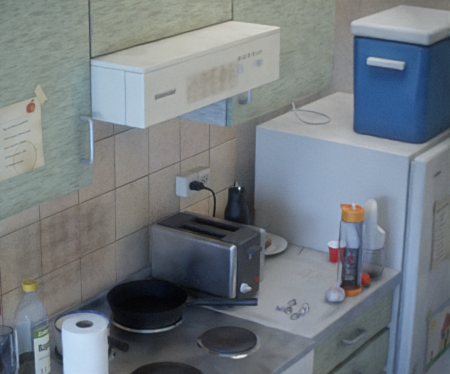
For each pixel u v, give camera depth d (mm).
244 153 3665
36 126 2332
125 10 2492
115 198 3162
